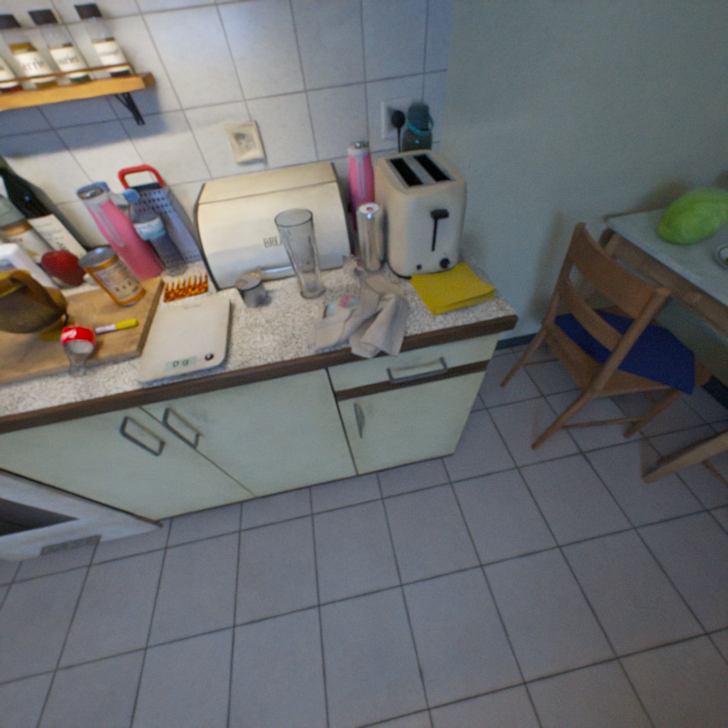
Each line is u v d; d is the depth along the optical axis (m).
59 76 0.642
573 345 1.110
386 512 1.225
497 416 1.450
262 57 0.677
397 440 1.008
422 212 0.592
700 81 0.880
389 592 1.062
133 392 0.571
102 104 0.686
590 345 1.081
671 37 0.789
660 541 1.089
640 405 1.424
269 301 0.710
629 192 1.113
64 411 0.565
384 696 0.907
